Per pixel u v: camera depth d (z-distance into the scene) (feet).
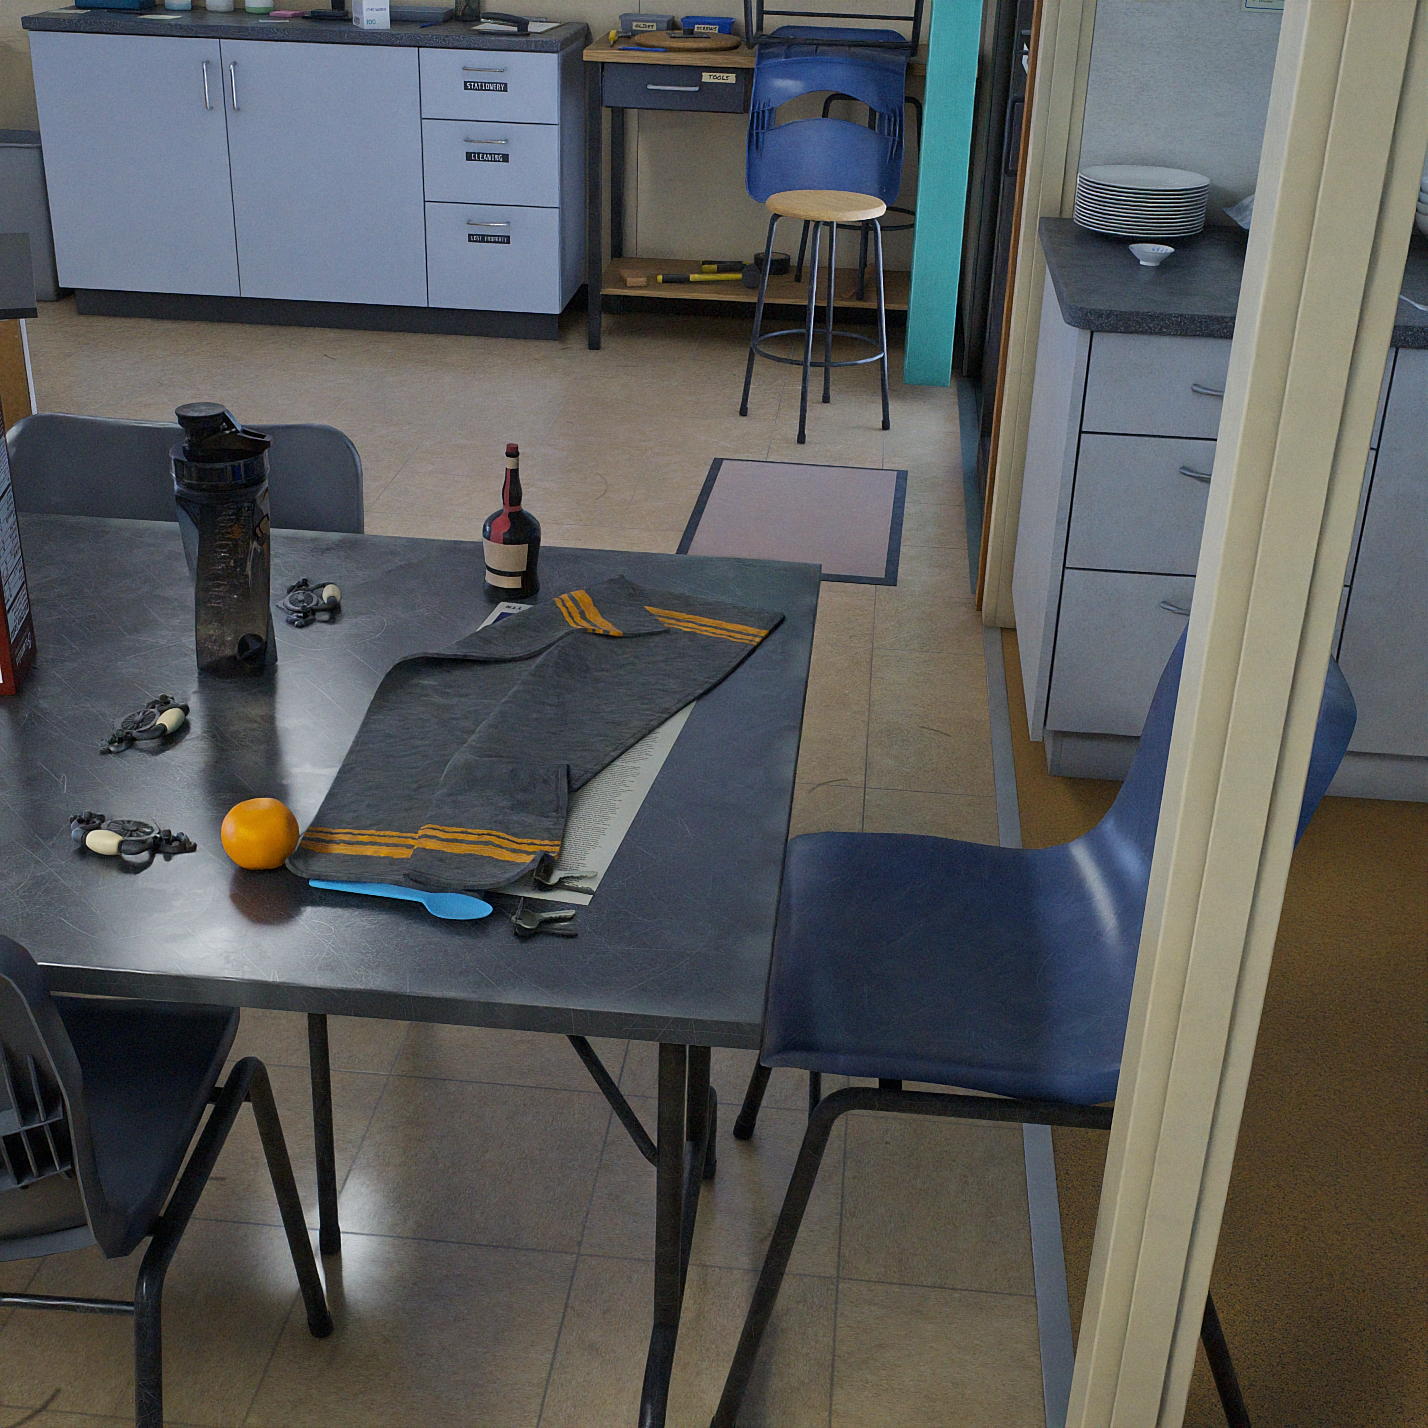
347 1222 7.165
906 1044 5.754
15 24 19.585
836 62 17.030
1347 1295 6.969
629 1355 6.592
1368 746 10.224
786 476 15.330
